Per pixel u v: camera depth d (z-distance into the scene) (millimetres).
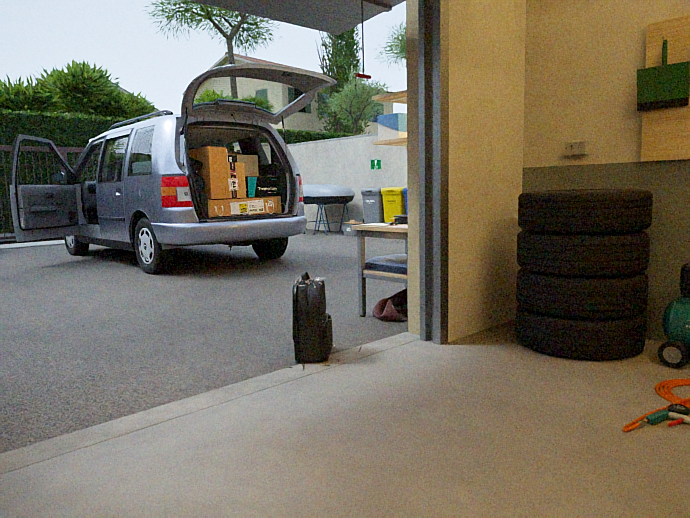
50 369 2760
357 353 2897
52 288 5186
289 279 5370
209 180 5749
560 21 3189
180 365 2775
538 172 3395
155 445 1899
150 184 5581
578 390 2307
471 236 3141
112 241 6665
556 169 3306
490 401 2214
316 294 2708
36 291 5043
